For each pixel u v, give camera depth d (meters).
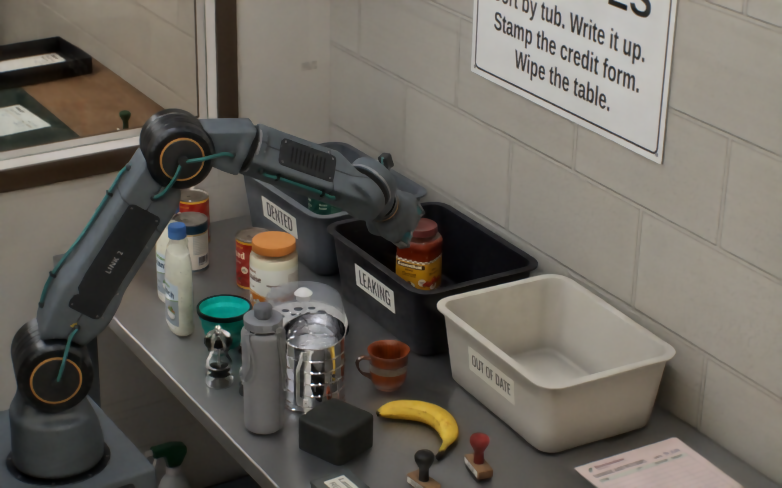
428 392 2.988
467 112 3.369
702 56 2.706
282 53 3.777
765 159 2.623
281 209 3.495
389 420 2.894
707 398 2.870
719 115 2.698
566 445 2.797
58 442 2.494
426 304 3.052
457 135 3.420
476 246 3.321
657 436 2.857
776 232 2.634
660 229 2.891
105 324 2.473
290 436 2.839
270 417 2.826
